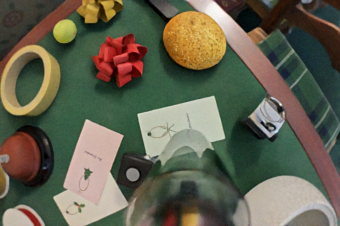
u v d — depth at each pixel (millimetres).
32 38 234
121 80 207
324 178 212
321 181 212
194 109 221
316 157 215
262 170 215
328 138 388
